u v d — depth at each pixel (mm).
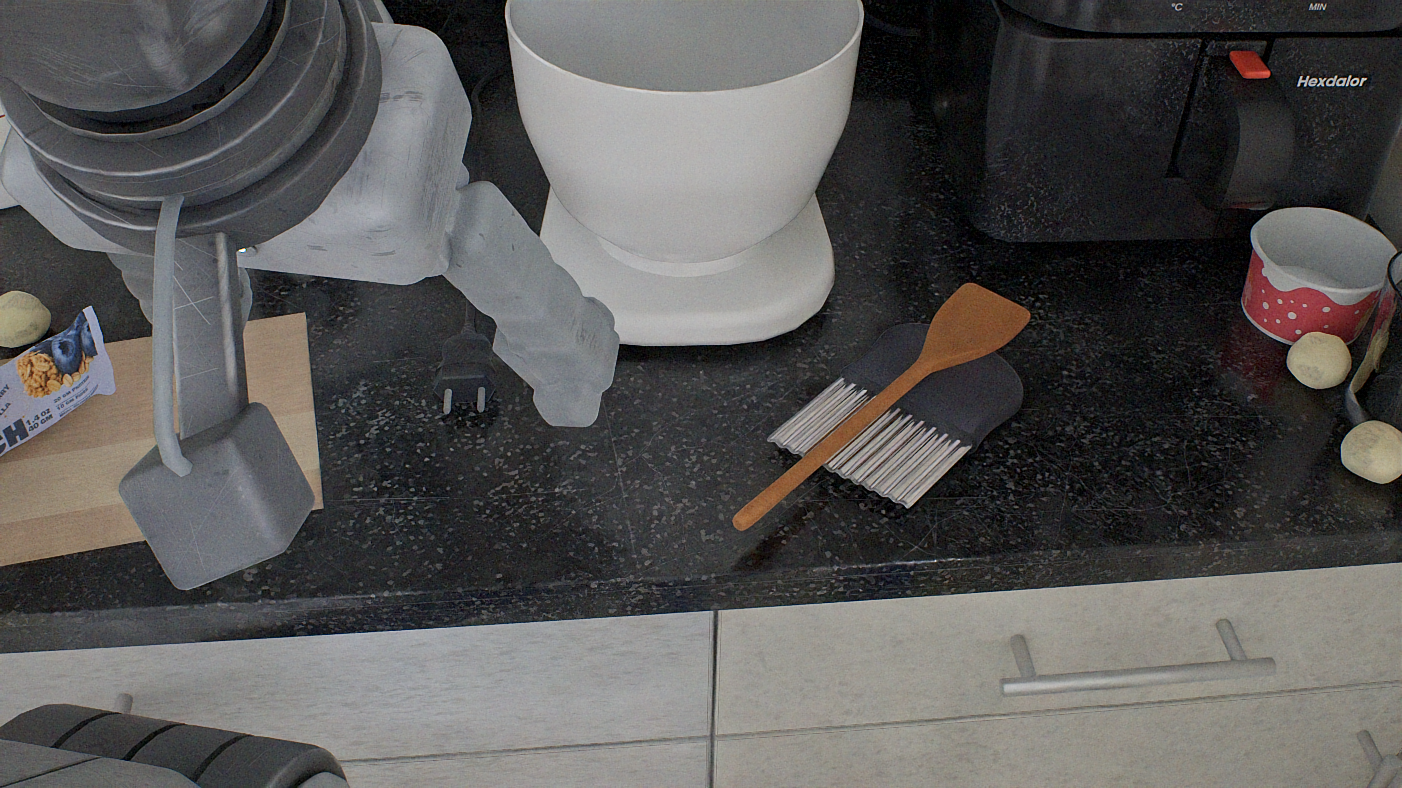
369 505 734
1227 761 930
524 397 800
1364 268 862
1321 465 767
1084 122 822
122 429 769
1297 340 841
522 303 326
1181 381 819
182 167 238
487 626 759
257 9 232
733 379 814
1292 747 927
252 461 241
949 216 944
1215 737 908
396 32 274
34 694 763
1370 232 852
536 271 328
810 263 851
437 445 769
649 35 894
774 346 838
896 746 877
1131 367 828
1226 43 790
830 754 876
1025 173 845
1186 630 824
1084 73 800
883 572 713
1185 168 835
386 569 701
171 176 239
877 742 872
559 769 858
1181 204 867
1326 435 785
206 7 223
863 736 866
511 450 767
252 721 797
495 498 740
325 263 281
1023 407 800
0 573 694
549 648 777
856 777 897
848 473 746
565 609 709
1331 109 825
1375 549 741
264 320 843
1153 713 881
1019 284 888
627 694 813
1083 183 852
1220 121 825
